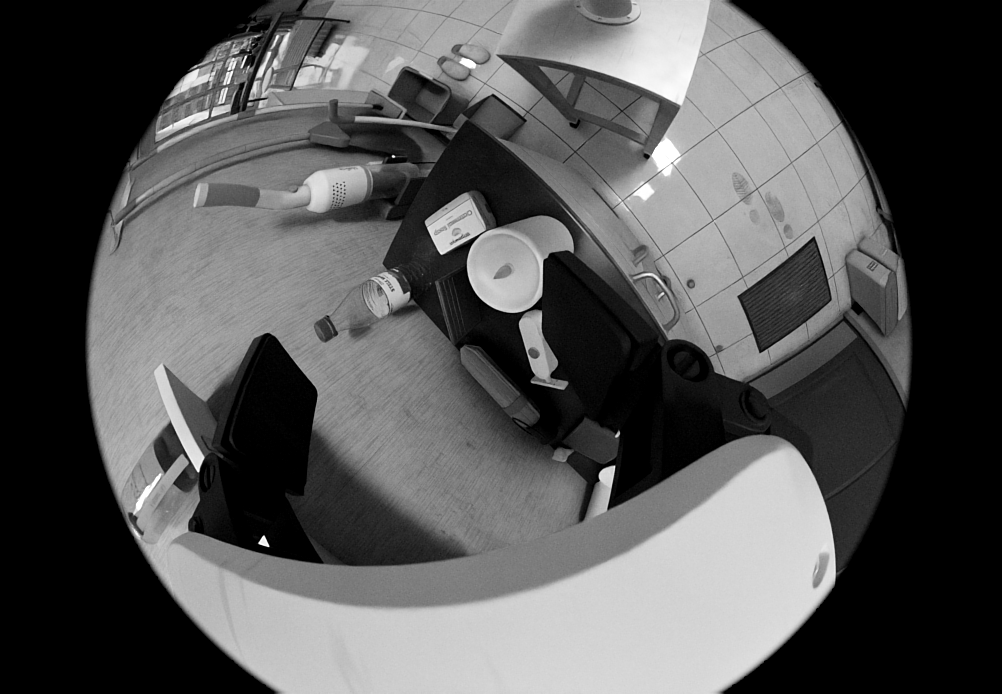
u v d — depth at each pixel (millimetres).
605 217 563
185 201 180
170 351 151
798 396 592
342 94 769
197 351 194
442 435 420
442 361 491
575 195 447
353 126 540
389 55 782
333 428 313
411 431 390
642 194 853
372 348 410
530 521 434
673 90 202
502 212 318
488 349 464
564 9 156
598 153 839
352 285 433
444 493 370
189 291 197
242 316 270
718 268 833
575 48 221
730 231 721
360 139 538
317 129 439
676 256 917
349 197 376
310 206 330
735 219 681
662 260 960
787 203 470
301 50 714
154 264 125
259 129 360
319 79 974
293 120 469
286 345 311
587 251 297
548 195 279
